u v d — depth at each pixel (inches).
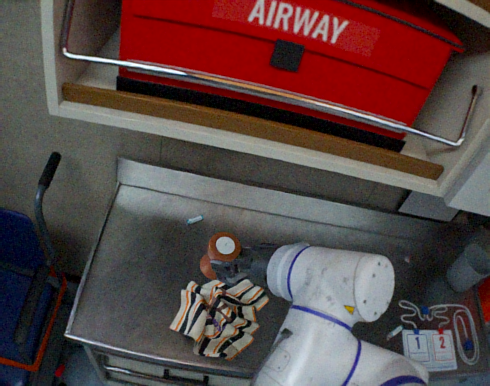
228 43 18.15
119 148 40.43
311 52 18.11
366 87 19.20
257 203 43.61
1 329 38.41
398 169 21.79
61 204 48.63
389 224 44.62
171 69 18.13
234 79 19.62
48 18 15.70
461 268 40.41
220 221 42.52
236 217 43.35
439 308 39.90
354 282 19.36
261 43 18.01
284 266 23.62
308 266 22.20
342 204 42.64
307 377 18.59
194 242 39.99
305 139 20.85
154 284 35.75
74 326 30.88
